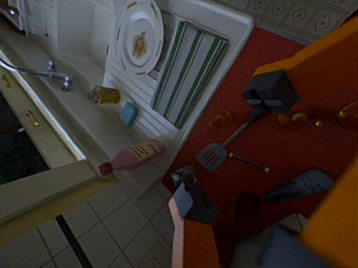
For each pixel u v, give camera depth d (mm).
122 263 322
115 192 451
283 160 325
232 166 396
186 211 51
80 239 320
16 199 313
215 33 341
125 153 391
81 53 914
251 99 62
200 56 367
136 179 458
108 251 327
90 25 857
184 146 472
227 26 327
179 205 57
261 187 366
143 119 558
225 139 388
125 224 390
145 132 570
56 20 744
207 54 356
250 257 355
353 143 258
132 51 493
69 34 814
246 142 360
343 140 264
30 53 821
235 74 336
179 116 447
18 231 290
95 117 624
